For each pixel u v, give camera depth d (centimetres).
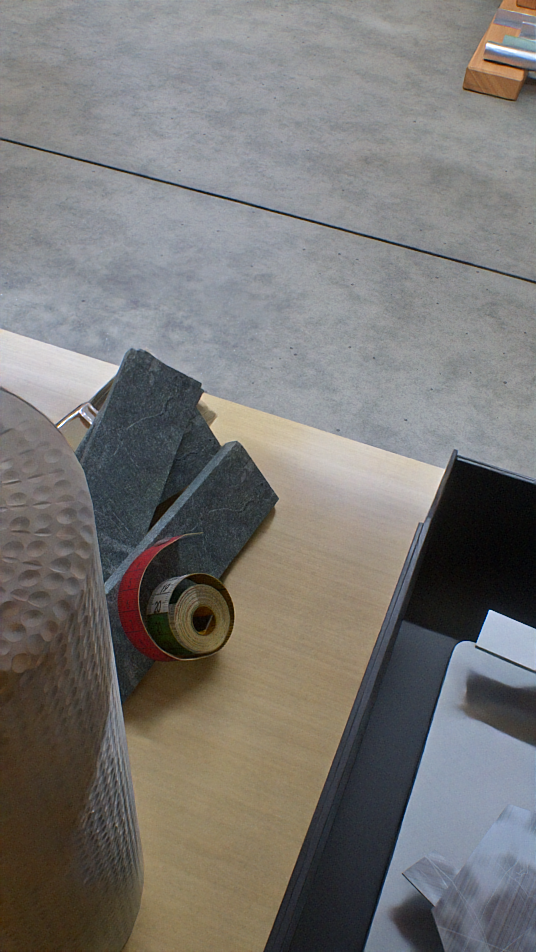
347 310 108.3
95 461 53.3
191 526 54.5
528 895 41.3
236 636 53.9
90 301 106.8
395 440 95.1
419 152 132.5
